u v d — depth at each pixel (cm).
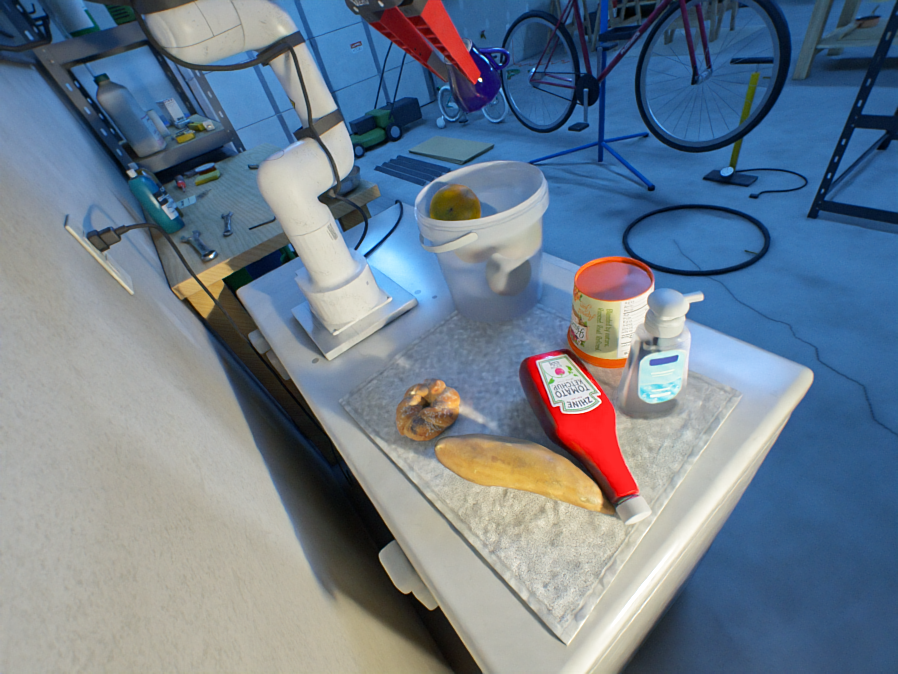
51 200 54.1
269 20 52.5
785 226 197.6
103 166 128.4
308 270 67.6
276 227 104.1
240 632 28.0
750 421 44.5
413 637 83.0
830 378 135.5
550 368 48.2
